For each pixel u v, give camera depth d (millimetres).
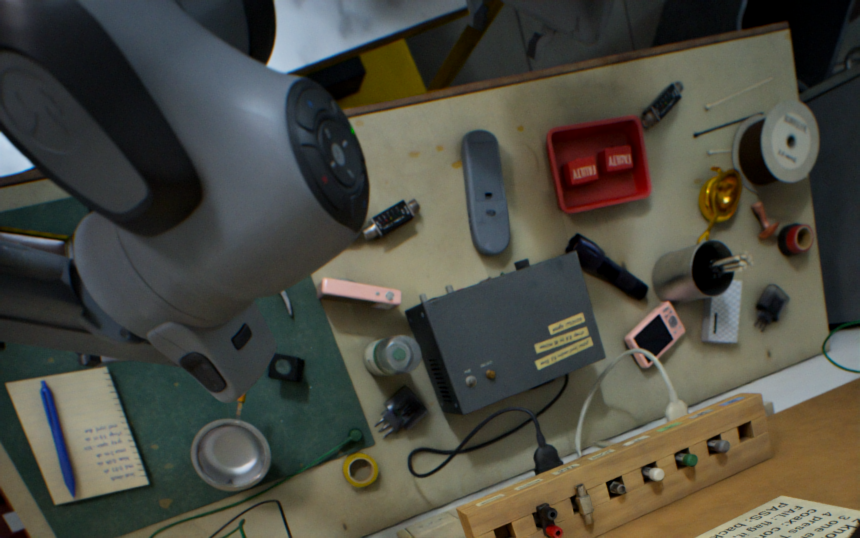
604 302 1037
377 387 928
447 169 903
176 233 347
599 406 1073
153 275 371
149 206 320
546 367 905
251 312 457
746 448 708
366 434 933
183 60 294
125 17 281
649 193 998
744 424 715
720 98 1041
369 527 966
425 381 953
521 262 929
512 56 1751
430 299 858
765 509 597
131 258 367
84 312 422
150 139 299
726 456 700
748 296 1142
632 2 1847
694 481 690
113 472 814
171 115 301
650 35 1887
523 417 1025
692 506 659
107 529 832
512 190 944
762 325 1166
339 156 343
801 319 1198
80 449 796
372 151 862
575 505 642
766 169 1043
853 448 680
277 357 834
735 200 1063
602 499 651
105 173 308
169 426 835
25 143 301
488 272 955
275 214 331
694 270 984
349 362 906
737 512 612
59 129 294
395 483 967
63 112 287
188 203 325
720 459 697
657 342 1063
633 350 927
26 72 277
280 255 352
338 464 930
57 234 746
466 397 870
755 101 1067
